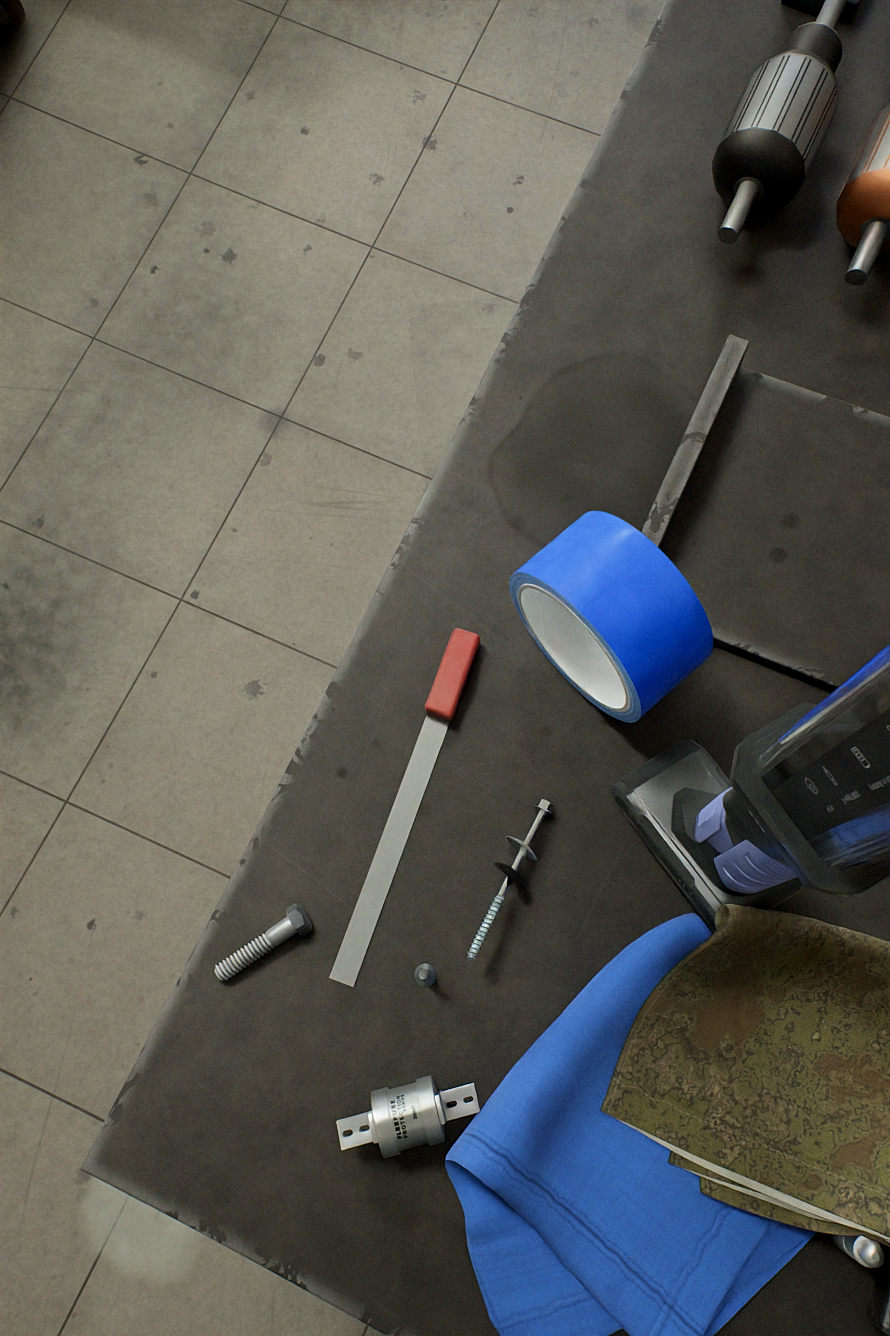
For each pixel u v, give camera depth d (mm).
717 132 643
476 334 1608
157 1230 1273
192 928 1370
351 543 1518
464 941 514
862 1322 466
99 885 1390
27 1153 1302
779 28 661
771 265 617
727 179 601
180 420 1583
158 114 1737
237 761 1431
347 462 1555
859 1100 476
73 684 1470
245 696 1457
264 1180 488
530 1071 469
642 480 582
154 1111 498
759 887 448
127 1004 1346
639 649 463
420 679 554
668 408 594
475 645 546
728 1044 483
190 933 1368
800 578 554
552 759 539
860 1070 480
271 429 1574
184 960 1359
